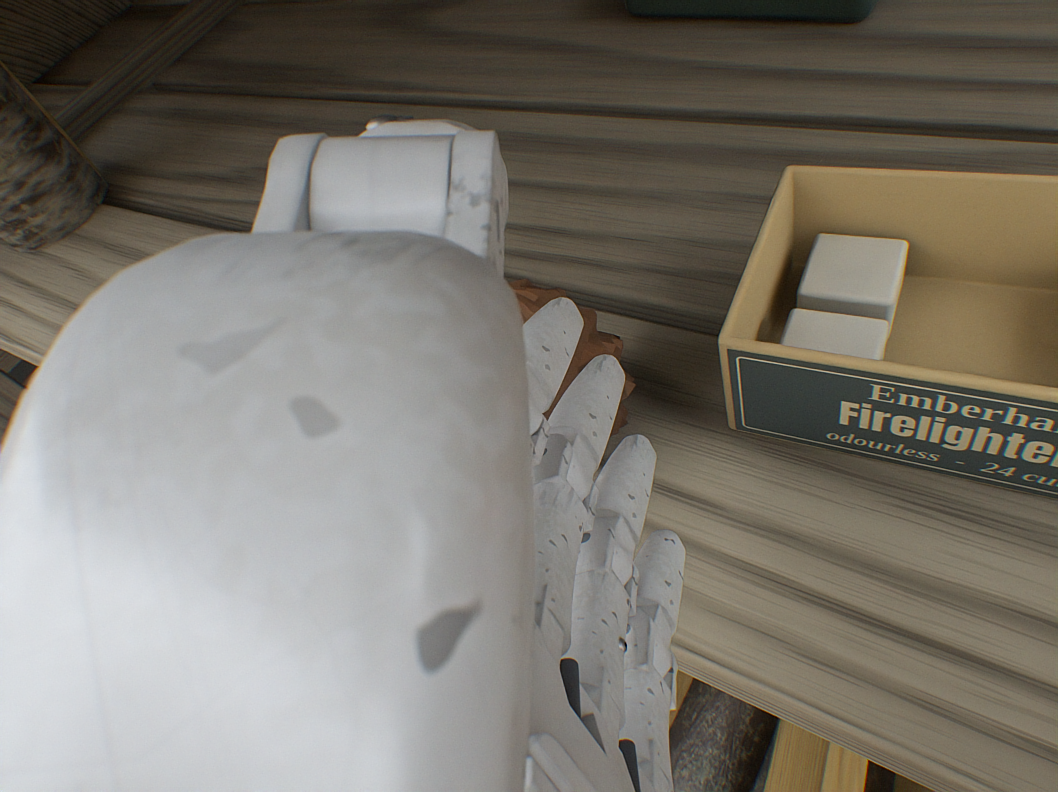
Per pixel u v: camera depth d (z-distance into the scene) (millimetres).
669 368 249
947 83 293
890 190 215
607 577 135
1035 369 206
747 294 203
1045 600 174
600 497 154
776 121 318
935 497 196
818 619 187
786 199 225
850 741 174
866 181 216
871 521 198
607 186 318
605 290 282
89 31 677
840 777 675
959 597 180
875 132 299
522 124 368
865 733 170
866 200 222
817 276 223
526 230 316
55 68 655
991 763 159
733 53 350
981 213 209
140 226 425
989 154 263
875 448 201
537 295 194
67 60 658
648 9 385
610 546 140
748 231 276
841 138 292
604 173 324
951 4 322
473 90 404
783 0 341
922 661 174
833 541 197
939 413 178
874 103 298
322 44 505
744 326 208
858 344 204
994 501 191
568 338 149
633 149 328
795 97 316
